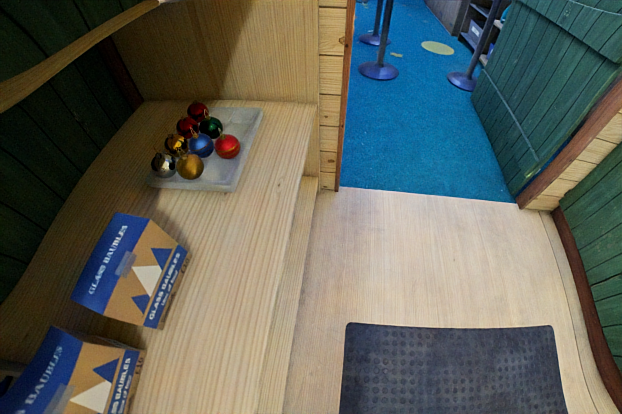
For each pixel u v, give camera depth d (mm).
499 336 728
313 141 831
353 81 1674
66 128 510
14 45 211
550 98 821
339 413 620
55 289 364
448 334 744
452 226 992
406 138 1316
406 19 2665
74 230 445
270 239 447
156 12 494
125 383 267
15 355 289
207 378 311
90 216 468
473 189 1111
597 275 682
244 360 329
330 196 1079
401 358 707
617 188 633
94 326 336
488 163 1217
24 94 237
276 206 489
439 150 1265
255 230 457
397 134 1334
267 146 592
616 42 489
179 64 622
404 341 737
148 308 313
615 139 621
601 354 613
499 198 1081
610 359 582
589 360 633
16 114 371
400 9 2958
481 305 799
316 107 699
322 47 582
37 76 249
